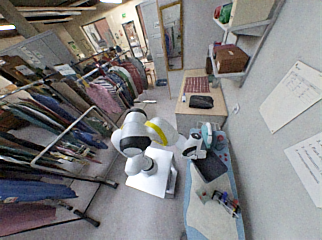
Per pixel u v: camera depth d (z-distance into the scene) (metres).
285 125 0.438
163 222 1.220
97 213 1.415
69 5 4.184
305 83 0.369
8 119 3.582
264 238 0.501
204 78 1.778
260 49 0.652
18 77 4.148
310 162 0.336
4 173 2.281
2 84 4.560
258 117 0.619
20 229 0.679
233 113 0.996
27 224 0.729
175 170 1.463
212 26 1.562
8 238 1.420
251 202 0.620
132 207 1.383
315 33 0.354
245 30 0.612
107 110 1.702
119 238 1.201
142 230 1.209
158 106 2.880
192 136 0.594
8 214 0.724
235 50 0.854
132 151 0.317
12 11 2.574
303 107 0.370
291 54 0.438
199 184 0.723
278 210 0.439
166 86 3.622
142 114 0.409
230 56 0.786
